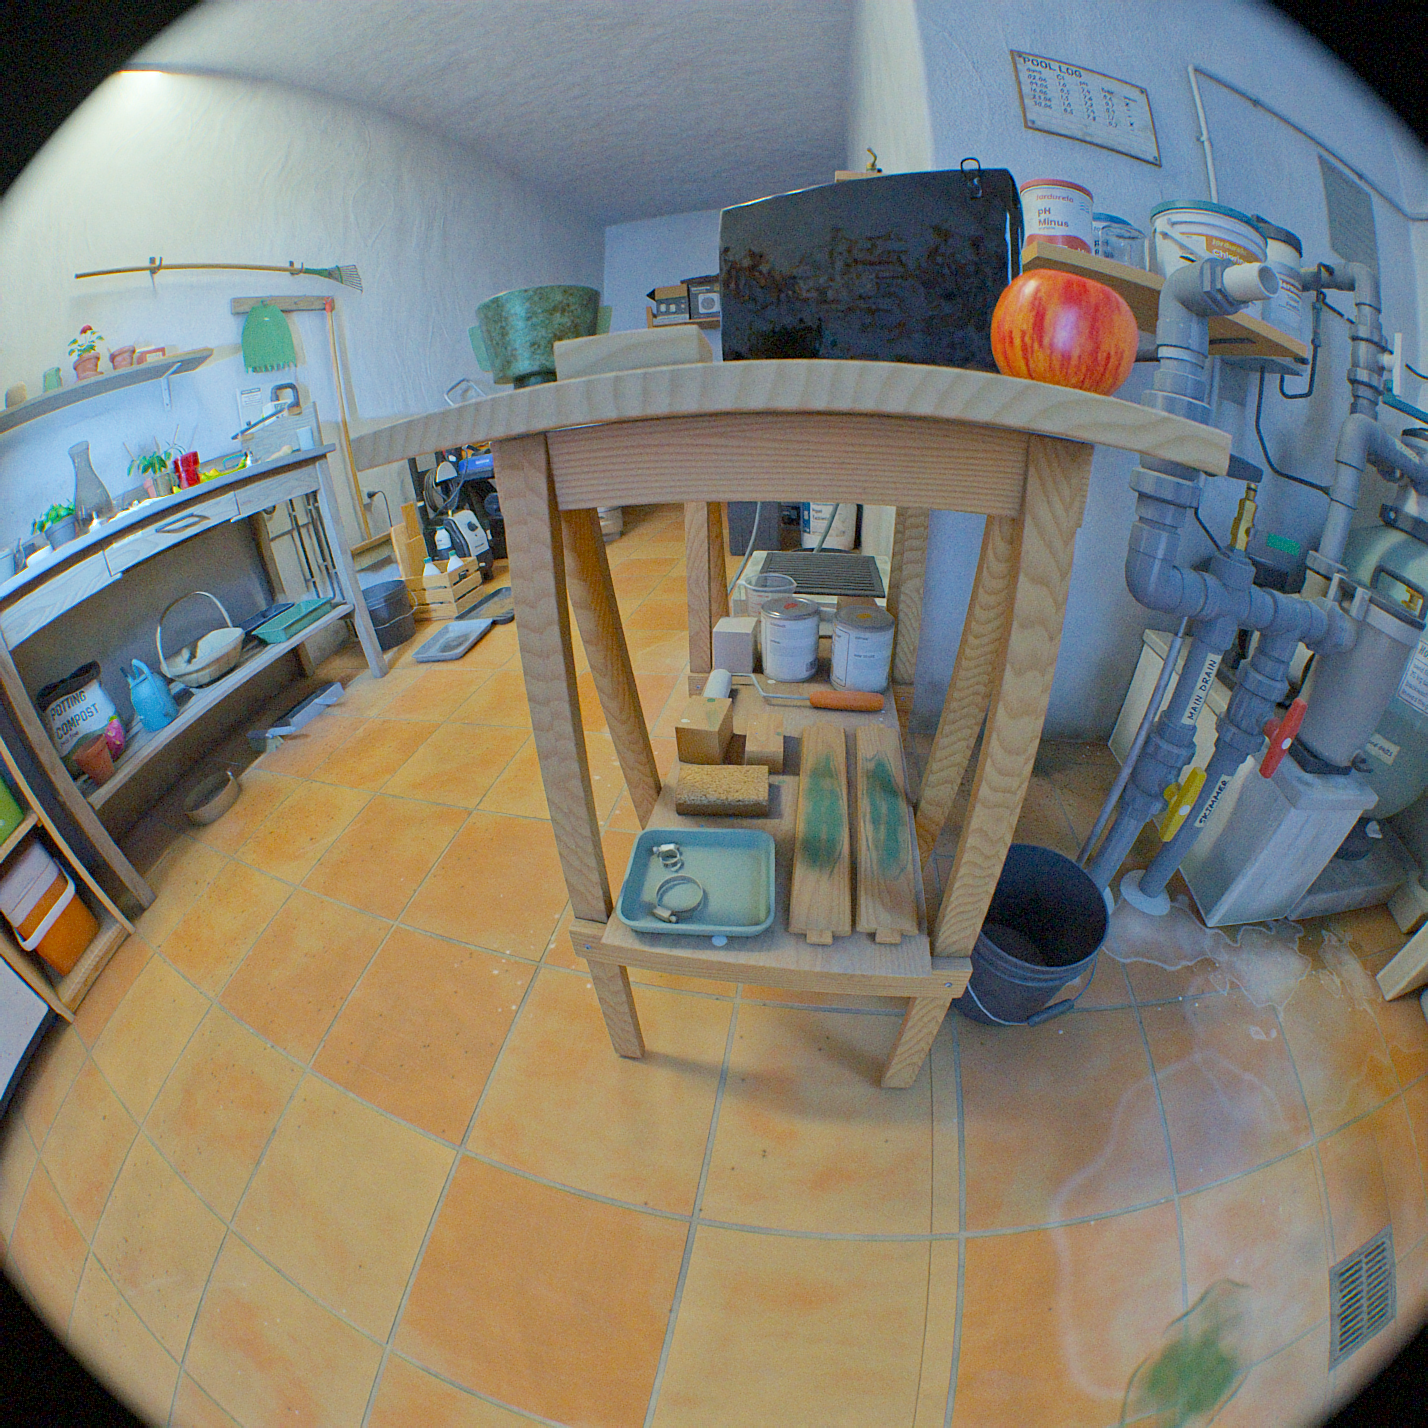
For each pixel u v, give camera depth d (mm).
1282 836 545
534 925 821
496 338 230
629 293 3831
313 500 1640
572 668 403
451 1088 570
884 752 680
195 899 784
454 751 1255
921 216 207
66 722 629
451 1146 500
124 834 925
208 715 1303
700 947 461
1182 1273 255
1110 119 349
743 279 296
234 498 932
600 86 1274
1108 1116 480
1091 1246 339
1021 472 281
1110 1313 252
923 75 410
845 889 498
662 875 533
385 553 2077
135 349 618
